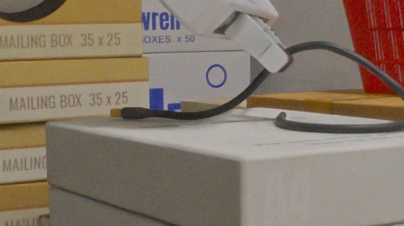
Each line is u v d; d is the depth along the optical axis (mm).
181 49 1955
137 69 1353
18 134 1275
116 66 1336
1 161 1265
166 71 1940
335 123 778
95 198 767
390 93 1259
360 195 634
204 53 1978
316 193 616
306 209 613
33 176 1289
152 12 1919
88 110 1318
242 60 2021
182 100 1813
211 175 619
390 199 646
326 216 621
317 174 616
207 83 1985
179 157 651
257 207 595
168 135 708
